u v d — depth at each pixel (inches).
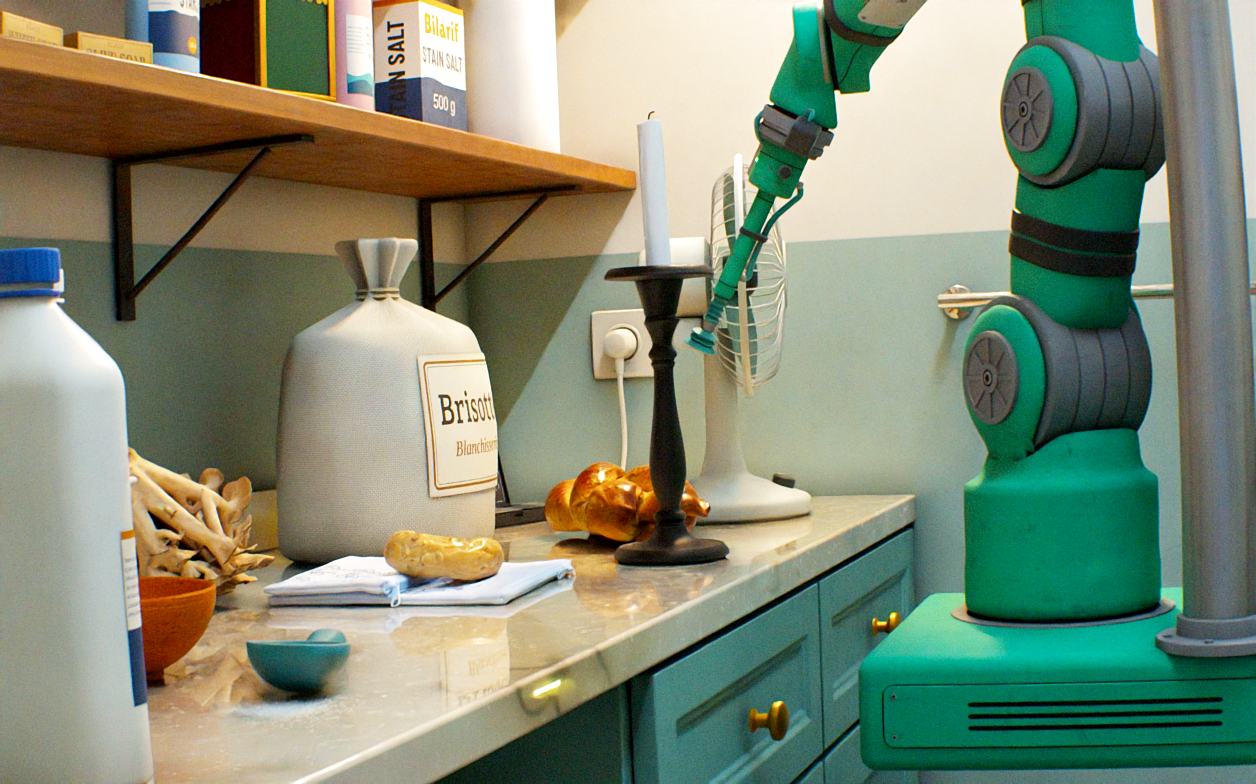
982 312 51.40
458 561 52.53
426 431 61.09
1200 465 42.87
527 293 86.81
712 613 51.10
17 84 43.28
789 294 82.27
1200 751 42.79
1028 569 48.79
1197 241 42.61
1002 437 50.07
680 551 58.16
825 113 61.90
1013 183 78.46
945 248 79.64
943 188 79.59
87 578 27.67
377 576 54.48
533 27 76.45
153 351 62.44
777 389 82.65
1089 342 48.92
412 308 64.70
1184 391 43.26
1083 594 48.29
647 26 84.18
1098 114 46.47
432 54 71.46
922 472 80.42
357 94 65.65
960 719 44.71
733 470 73.42
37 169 56.21
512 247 87.04
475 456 63.44
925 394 80.23
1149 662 43.22
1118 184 47.62
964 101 79.07
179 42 54.38
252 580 53.76
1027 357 48.73
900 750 45.30
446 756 34.54
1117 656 43.61
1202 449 42.81
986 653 44.96
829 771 64.17
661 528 59.51
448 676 39.14
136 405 61.32
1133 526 48.69
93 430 27.93
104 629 27.95
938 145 79.58
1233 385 42.51
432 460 61.19
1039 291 49.16
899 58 80.02
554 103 77.54
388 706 35.83
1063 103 46.68
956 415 79.77
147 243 62.30
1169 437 76.41
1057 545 48.41
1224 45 42.45
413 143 62.54
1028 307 49.24
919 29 79.63
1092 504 48.24
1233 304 42.48
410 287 82.06
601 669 42.66
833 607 65.29
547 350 86.56
